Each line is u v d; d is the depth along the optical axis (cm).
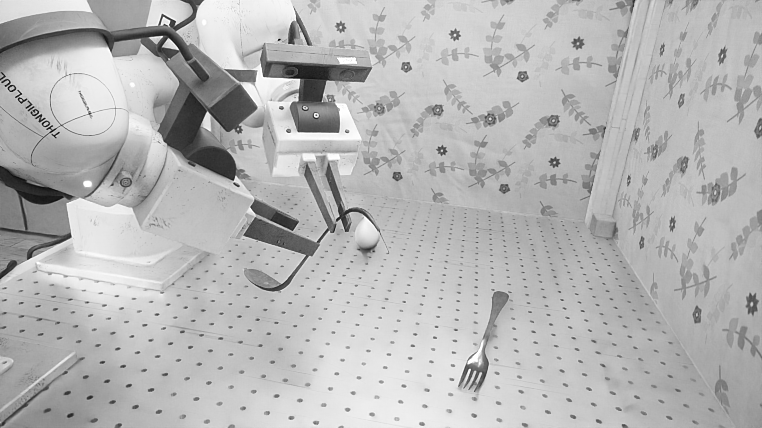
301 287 73.0
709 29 68.7
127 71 67.8
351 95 106.8
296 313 66.5
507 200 108.1
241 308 66.8
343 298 70.9
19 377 49.9
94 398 49.8
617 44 93.9
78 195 37.4
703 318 60.4
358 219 99.8
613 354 62.3
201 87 37.9
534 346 62.9
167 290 69.9
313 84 59.3
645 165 86.2
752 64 56.9
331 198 110.6
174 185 38.1
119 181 36.3
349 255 84.1
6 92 28.2
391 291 73.6
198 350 57.9
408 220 101.0
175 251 78.2
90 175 35.8
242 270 76.8
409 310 69.0
